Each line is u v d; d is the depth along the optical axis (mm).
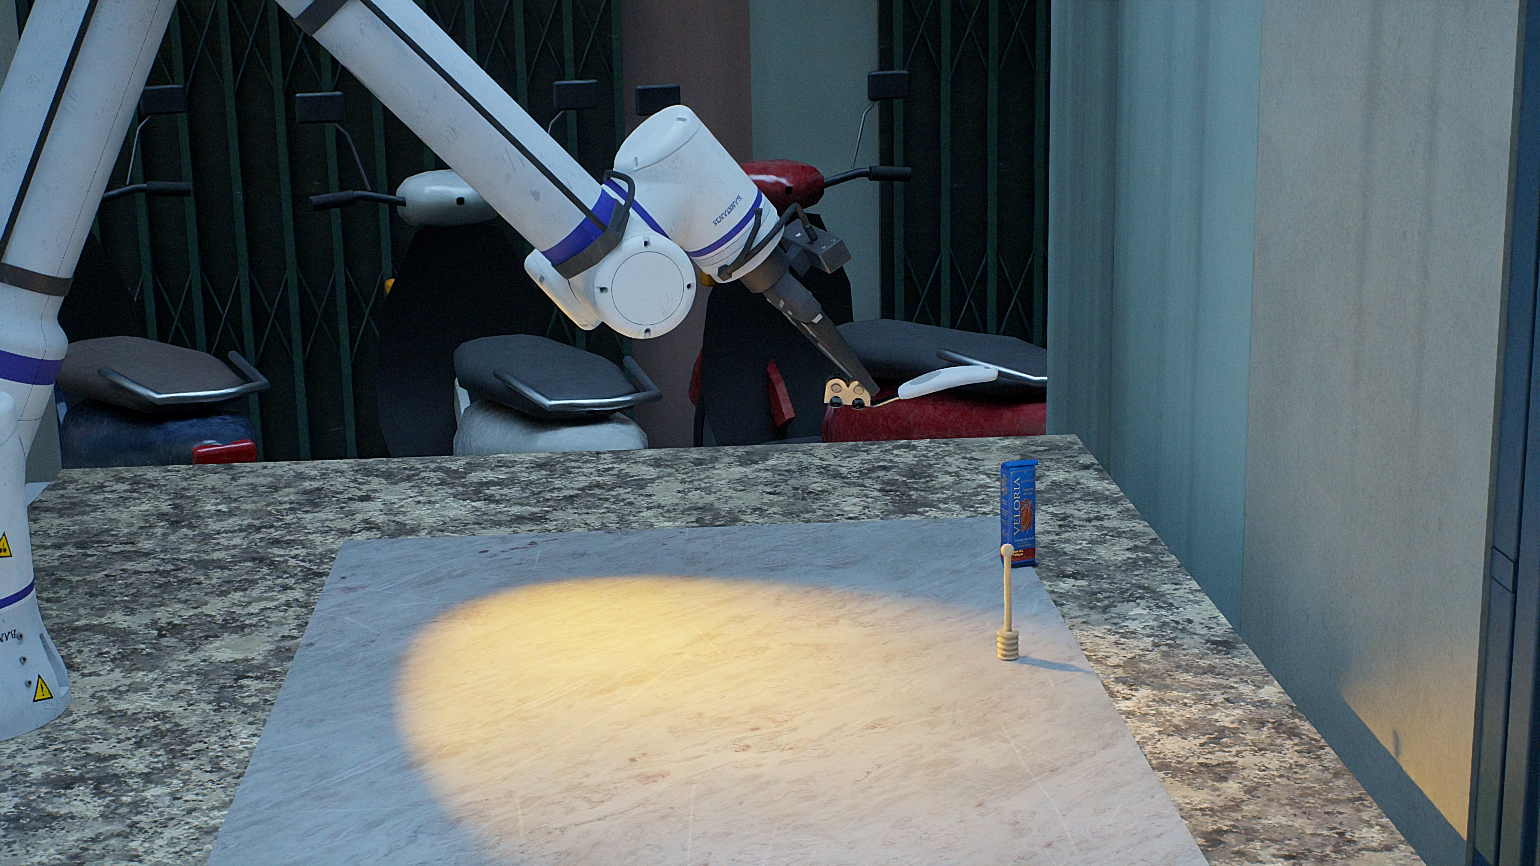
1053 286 3459
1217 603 2484
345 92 5957
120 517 2580
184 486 2709
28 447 2111
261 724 1935
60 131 2020
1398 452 1853
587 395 4132
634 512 2562
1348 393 1984
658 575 2324
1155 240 2737
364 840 1693
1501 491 1640
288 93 5949
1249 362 2316
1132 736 1869
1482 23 1635
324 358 6131
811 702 1959
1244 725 1891
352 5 1955
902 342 4578
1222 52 2386
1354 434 1970
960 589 2261
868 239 6188
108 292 5334
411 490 2672
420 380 5289
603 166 6046
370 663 2078
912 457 2781
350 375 6111
